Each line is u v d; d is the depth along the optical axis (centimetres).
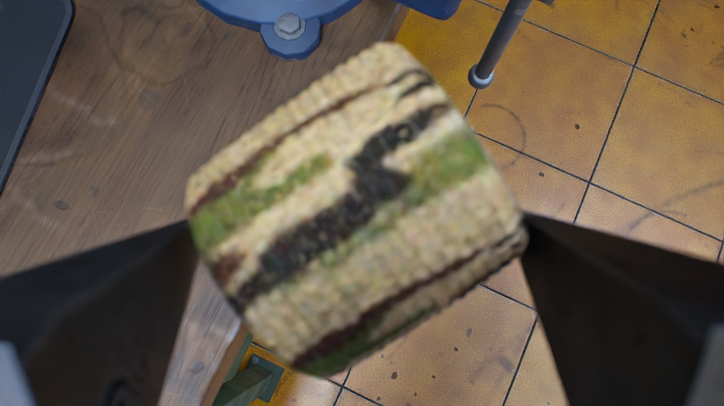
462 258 8.7
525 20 136.7
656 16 137.3
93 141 34.0
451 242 8.5
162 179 33.5
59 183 33.3
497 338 119.4
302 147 8.6
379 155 8.2
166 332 8.9
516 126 130.3
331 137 8.5
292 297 8.4
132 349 7.5
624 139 130.0
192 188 9.6
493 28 135.9
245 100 34.7
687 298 5.8
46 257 32.3
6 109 33.9
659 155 129.2
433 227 8.3
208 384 31.0
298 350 8.8
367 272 8.4
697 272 6.7
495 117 130.7
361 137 8.3
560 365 8.7
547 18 136.7
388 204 8.2
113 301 7.0
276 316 8.5
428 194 8.1
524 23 136.3
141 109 34.5
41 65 34.6
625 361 6.6
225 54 35.4
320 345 8.9
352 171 8.2
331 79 9.4
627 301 6.5
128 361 7.4
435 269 8.6
